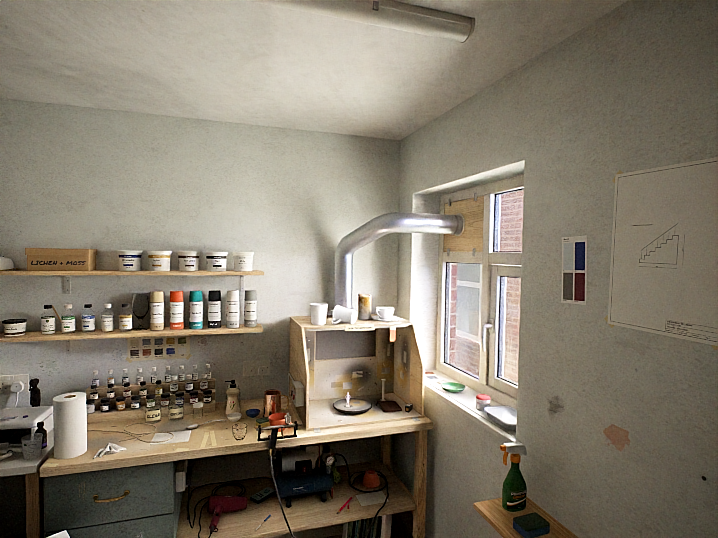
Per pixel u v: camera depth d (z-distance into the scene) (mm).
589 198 1296
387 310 2306
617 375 1204
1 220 2040
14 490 2103
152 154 2227
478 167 1850
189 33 1392
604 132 1246
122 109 2155
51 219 2102
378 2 1179
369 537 2313
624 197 1183
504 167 1708
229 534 1934
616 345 1207
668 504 1066
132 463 1716
